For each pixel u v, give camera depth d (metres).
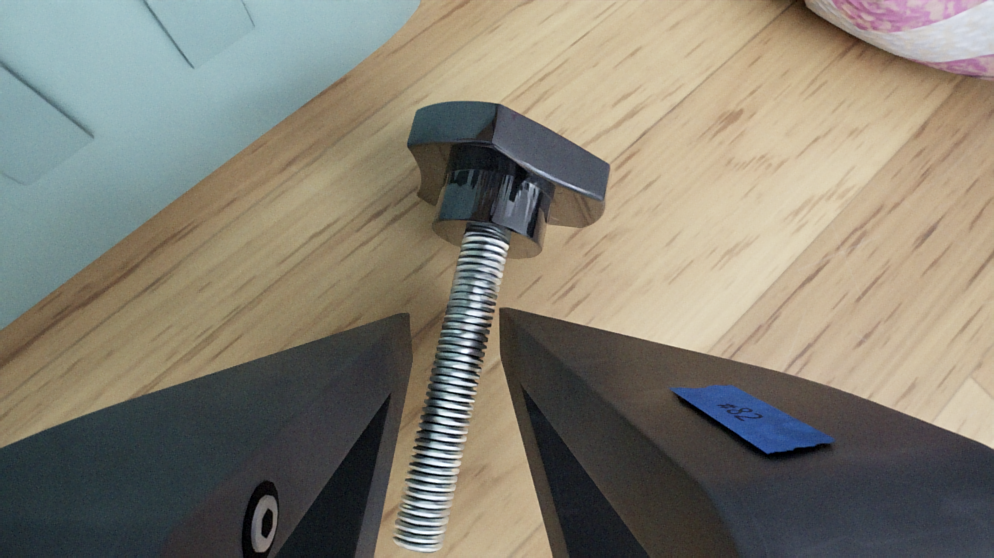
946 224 0.128
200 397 0.054
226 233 0.117
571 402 0.061
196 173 0.116
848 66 0.137
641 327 0.118
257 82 0.107
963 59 0.121
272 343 0.112
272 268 0.115
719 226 0.124
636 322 0.118
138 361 0.109
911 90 0.137
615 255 0.121
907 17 0.116
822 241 0.125
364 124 0.125
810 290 0.122
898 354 0.120
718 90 0.133
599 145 0.127
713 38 0.136
